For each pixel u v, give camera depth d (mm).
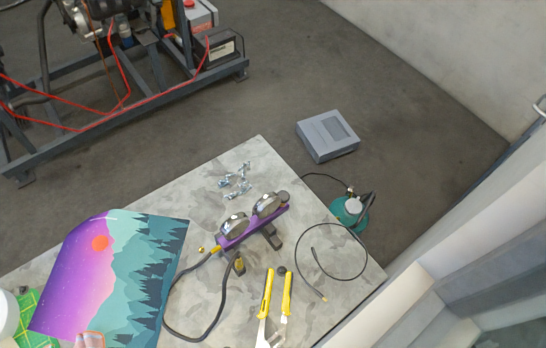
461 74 2393
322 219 899
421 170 2121
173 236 845
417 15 2448
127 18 1831
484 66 2209
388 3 2606
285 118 2304
